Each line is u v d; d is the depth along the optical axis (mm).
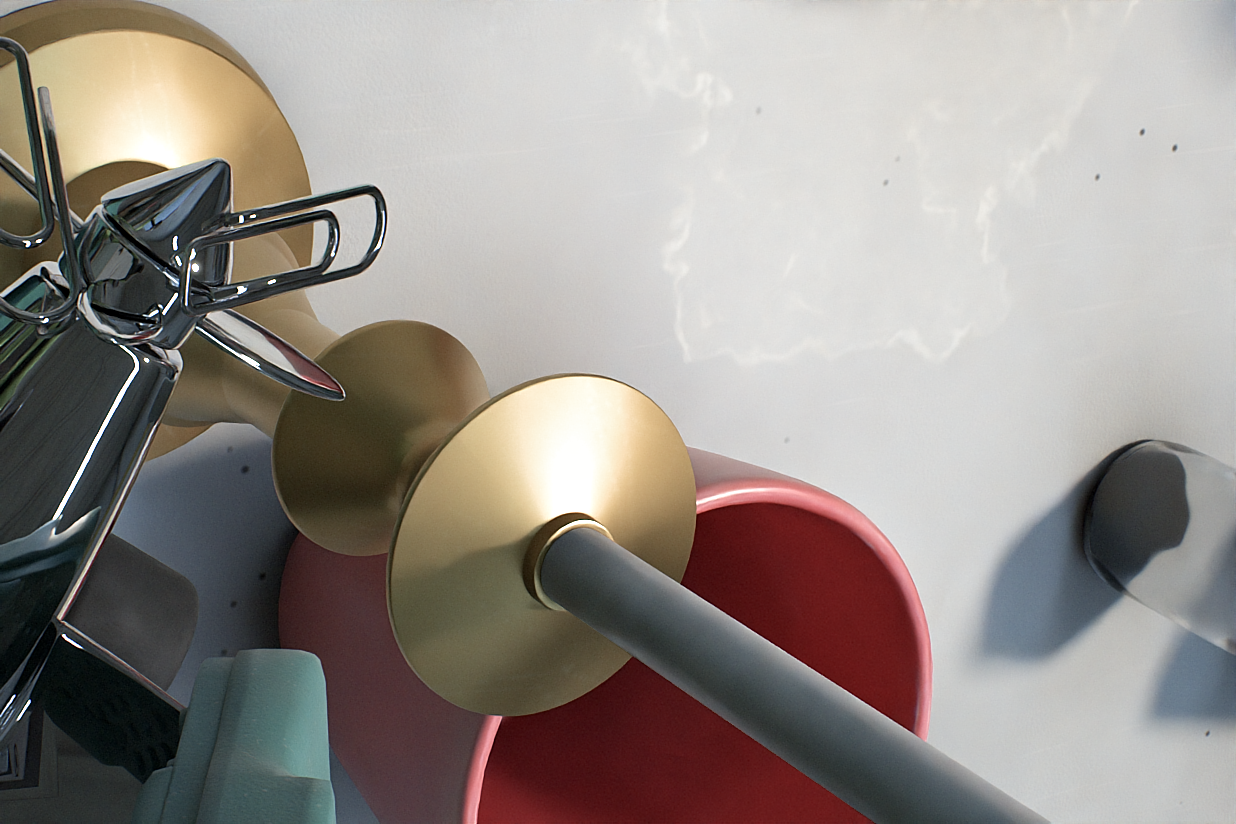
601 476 394
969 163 637
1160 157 671
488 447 384
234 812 235
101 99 496
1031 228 654
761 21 591
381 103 545
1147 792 743
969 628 685
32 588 253
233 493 554
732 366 616
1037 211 653
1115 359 684
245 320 266
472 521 385
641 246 592
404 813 508
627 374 600
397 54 544
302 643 550
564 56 566
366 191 270
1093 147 657
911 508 661
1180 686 737
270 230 256
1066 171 655
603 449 394
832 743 339
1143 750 736
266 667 258
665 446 402
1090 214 663
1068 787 724
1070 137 652
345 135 543
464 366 431
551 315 584
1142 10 652
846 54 607
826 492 511
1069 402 679
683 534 409
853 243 625
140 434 254
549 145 570
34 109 258
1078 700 716
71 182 494
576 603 382
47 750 270
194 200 251
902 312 639
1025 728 708
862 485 649
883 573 528
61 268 252
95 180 494
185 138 506
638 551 403
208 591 558
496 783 586
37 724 269
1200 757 751
